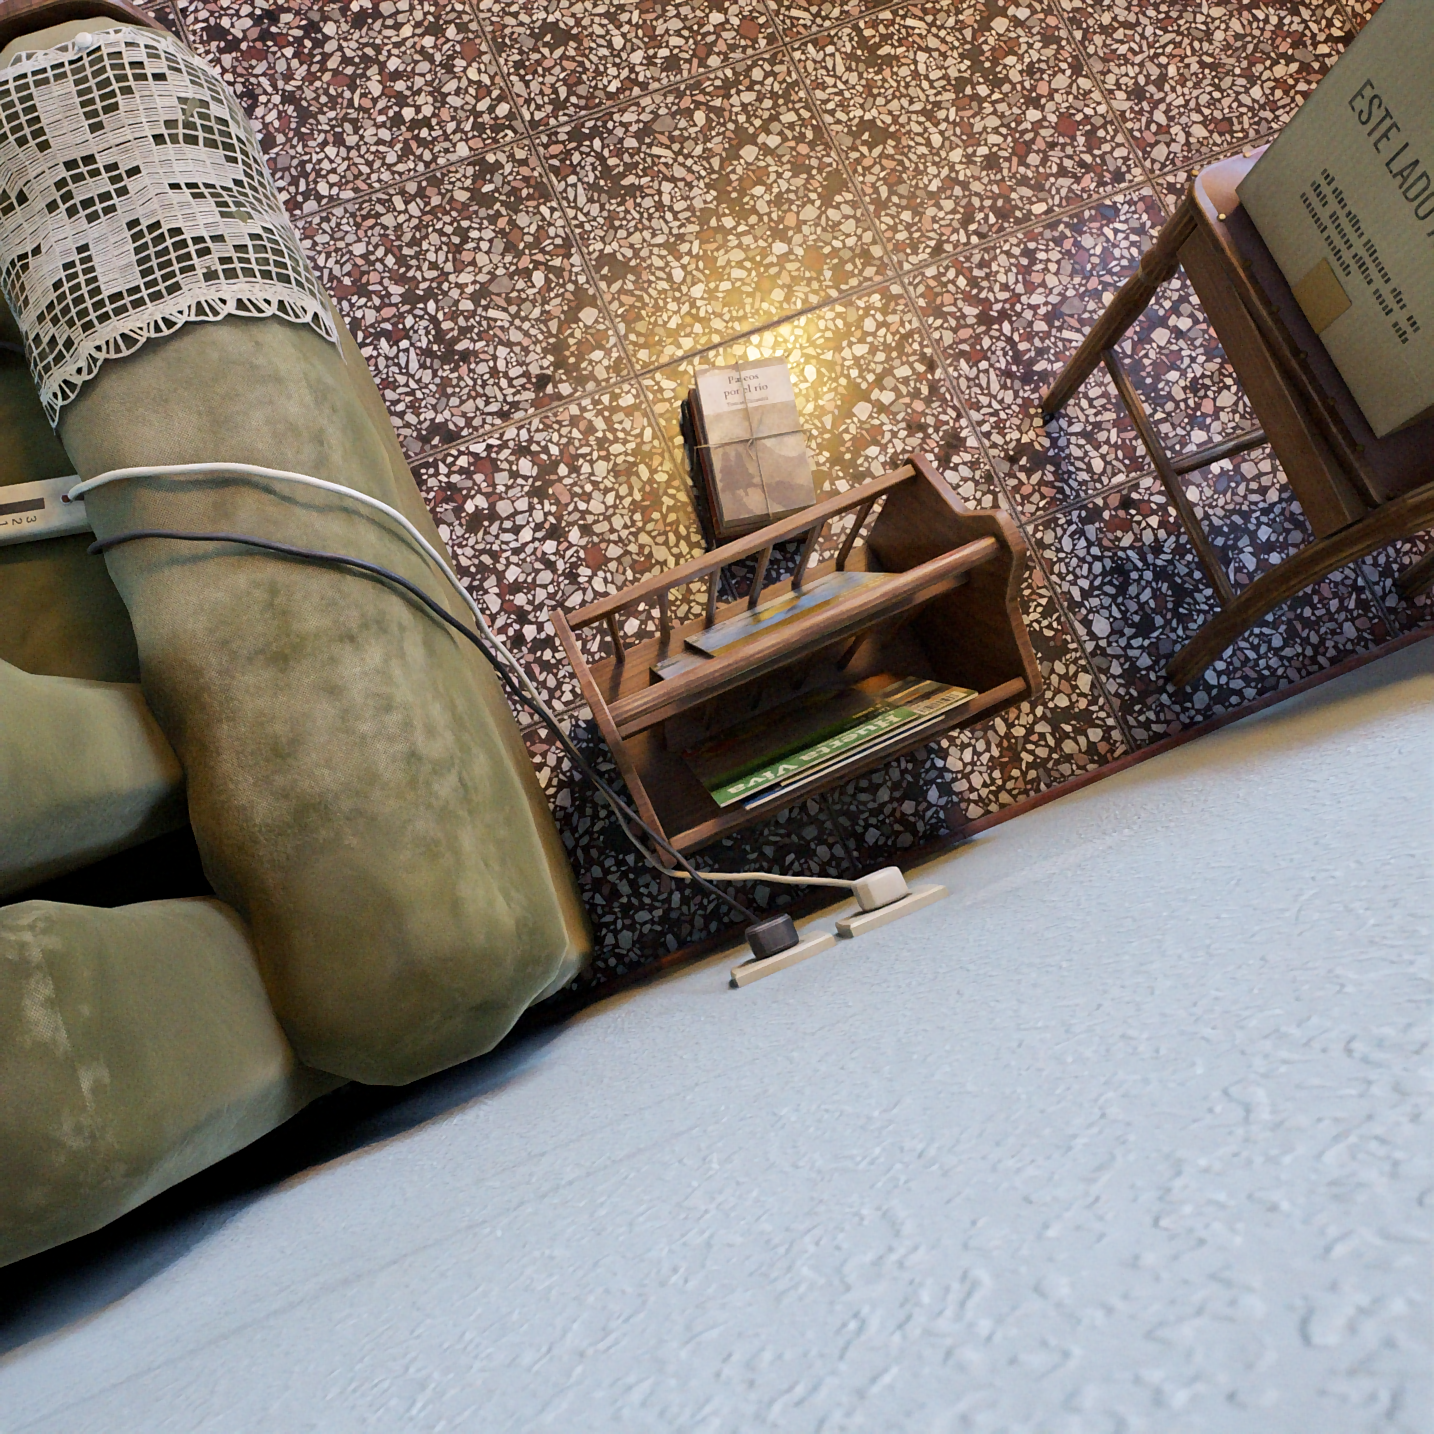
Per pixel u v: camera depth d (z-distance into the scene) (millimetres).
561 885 988
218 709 669
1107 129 1456
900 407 1382
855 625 991
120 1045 494
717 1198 273
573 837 1280
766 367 1267
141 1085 495
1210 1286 143
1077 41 1478
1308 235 869
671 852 907
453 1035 678
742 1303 202
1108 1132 209
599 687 1221
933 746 1308
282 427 711
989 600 985
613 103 1446
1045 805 1205
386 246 1403
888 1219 212
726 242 1415
